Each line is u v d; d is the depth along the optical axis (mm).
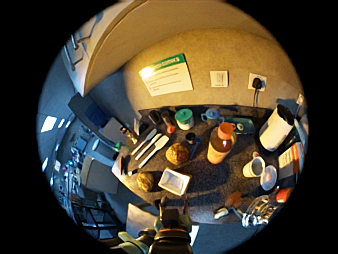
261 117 298
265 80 147
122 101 695
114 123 1018
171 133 496
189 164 338
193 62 279
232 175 228
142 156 454
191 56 257
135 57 307
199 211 179
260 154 206
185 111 457
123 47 129
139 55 295
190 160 349
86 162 888
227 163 272
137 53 276
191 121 437
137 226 183
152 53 280
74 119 2971
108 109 968
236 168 238
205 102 444
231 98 348
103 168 1033
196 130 446
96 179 781
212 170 281
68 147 2264
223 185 219
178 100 503
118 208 780
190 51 237
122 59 237
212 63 250
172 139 464
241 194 153
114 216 602
